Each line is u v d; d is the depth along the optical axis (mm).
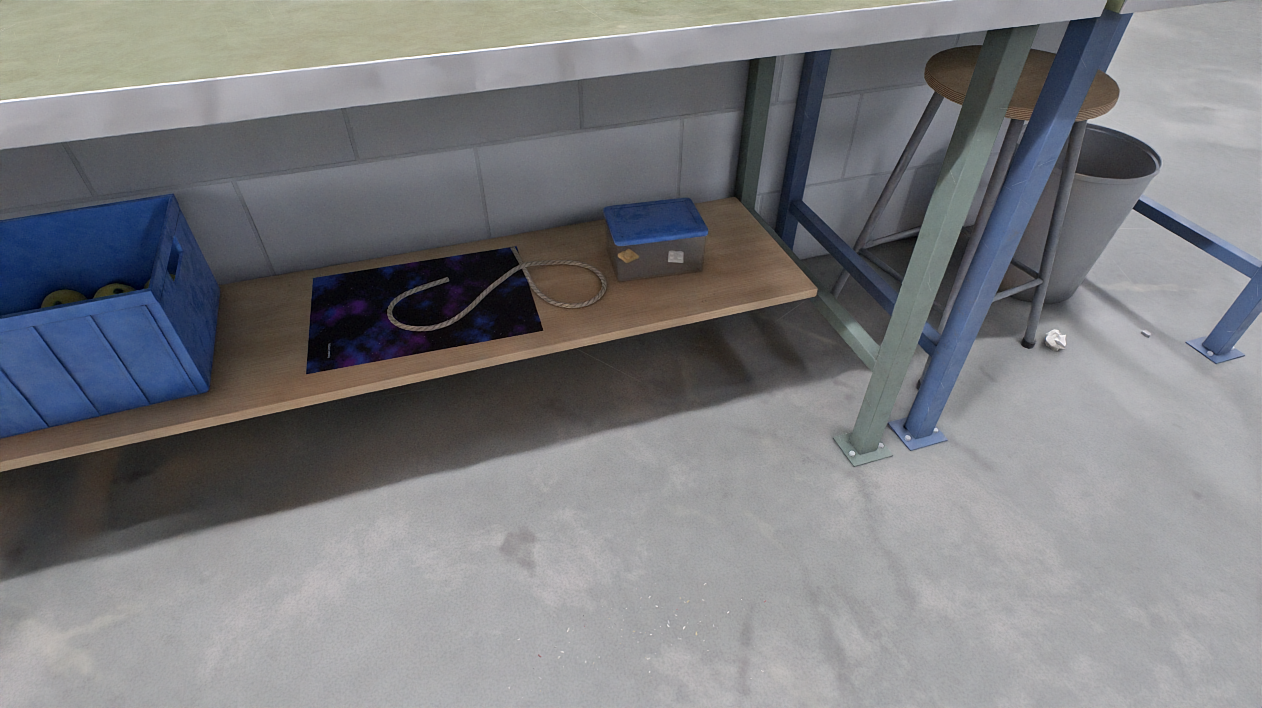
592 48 631
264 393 1159
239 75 557
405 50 601
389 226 1436
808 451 1378
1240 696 1029
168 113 557
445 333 1275
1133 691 1034
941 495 1299
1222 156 2338
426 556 1201
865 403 1305
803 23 681
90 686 1037
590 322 1300
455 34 633
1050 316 1697
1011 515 1266
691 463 1355
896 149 1735
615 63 647
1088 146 1700
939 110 1698
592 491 1305
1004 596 1147
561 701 1022
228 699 1024
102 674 1051
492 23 656
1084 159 1718
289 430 1417
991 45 859
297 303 1342
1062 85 920
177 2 706
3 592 1150
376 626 1107
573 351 1599
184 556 1201
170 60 582
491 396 1490
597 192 1541
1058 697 1028
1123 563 1193
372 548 1213
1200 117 2574
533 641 1090
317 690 1034
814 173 1701
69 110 535
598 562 1193
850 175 1742
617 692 1032
